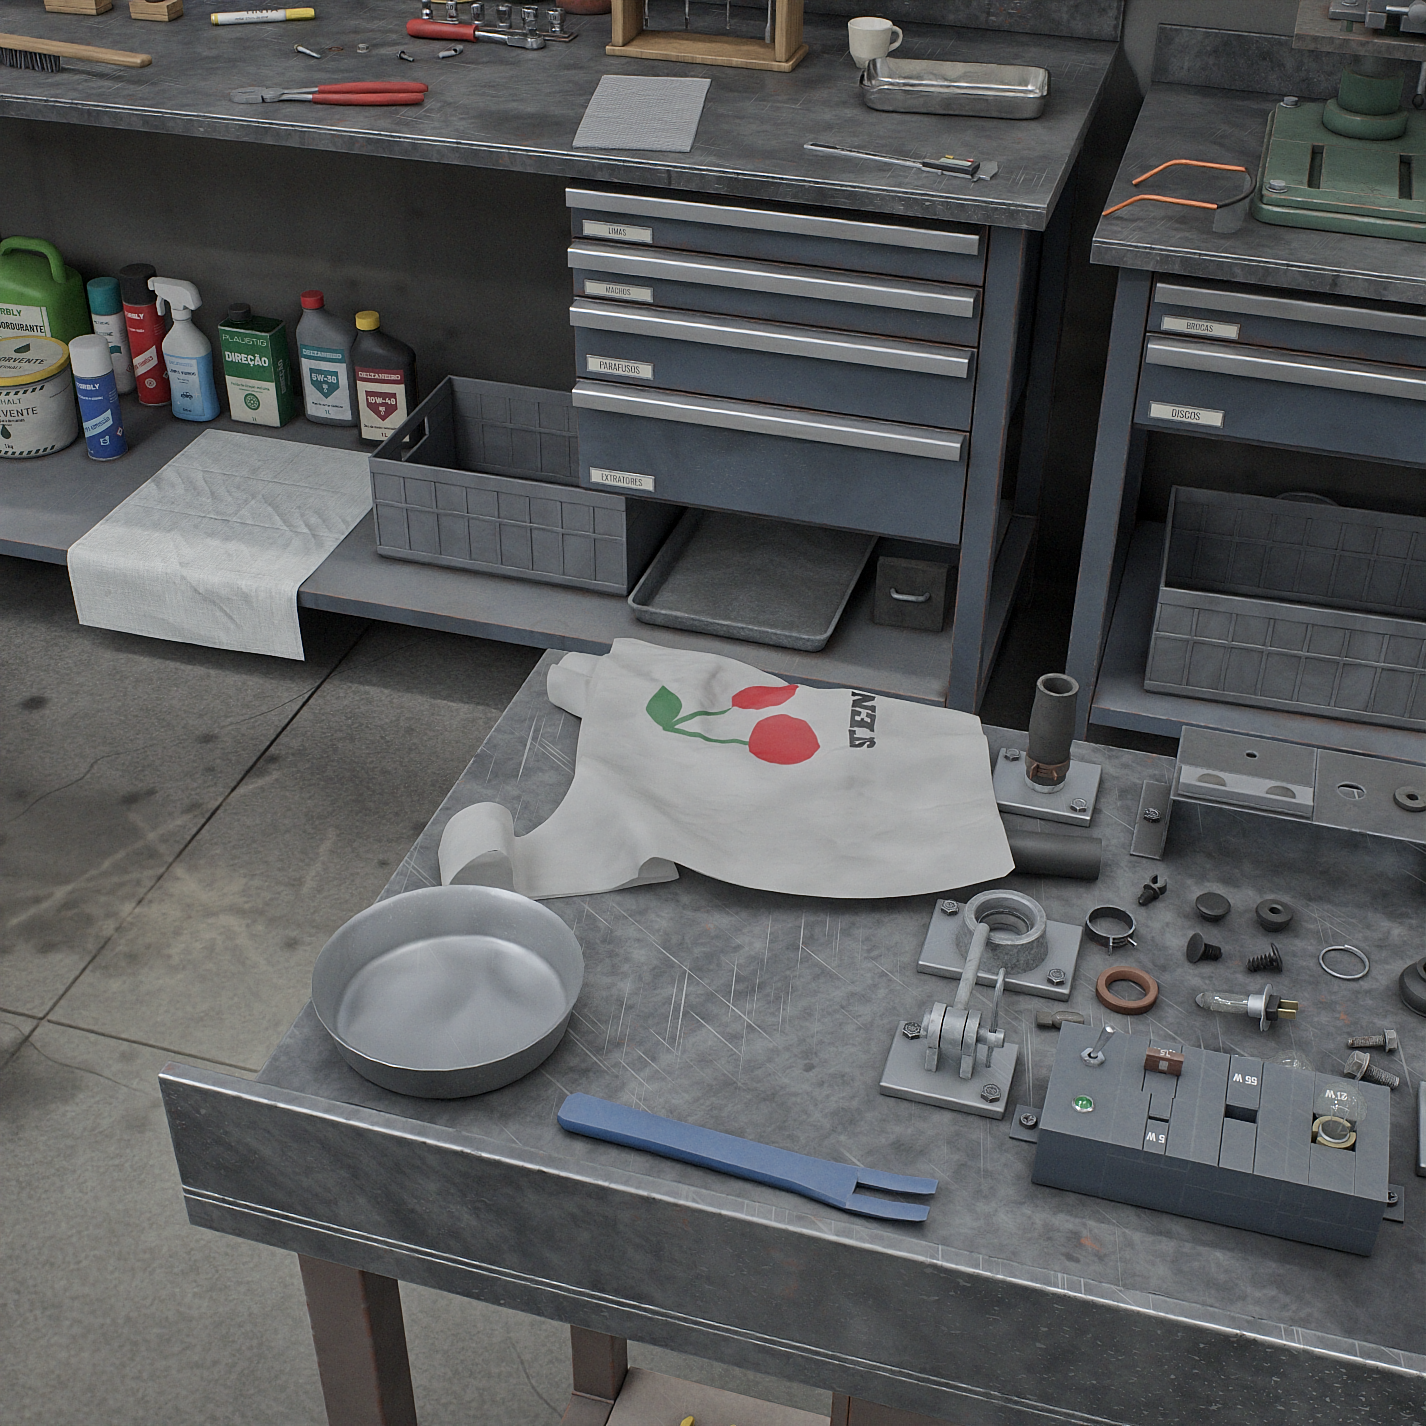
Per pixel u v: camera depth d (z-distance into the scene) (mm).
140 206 3324
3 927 2490
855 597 2850
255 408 3276
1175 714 2611
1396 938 1147
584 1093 1038
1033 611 3154
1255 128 2547
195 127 2407
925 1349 882
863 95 2425
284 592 2856
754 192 2244
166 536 2976
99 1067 2287
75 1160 2167
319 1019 1082
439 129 2348
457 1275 954
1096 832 1228
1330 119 2429
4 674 2972
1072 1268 944
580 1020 1084
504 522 2826
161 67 2555
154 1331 1979
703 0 2832
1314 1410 830
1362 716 2585
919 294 2287
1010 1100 1037
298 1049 1062
